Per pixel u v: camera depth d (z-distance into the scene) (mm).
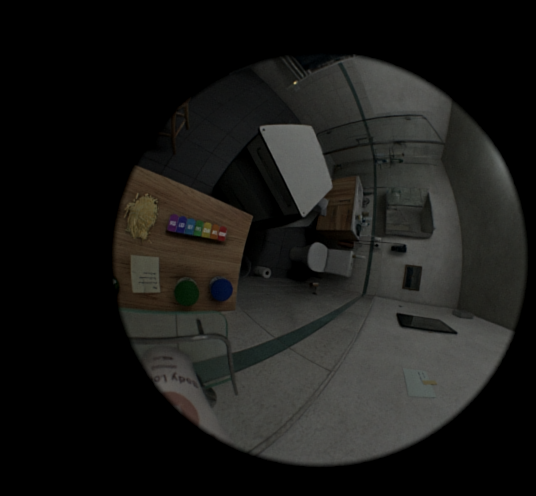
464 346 209
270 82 484
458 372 111
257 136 289
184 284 191
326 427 71
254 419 59
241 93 396
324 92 713
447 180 1107
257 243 1234
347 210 1470
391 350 300
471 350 166
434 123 611
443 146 874
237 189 580
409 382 147
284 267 1650
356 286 1686
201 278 266
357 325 490
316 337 348
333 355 263
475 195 582
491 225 422
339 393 144
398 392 128
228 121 521
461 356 165
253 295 613
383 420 72
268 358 204
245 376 133
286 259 1666
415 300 1252
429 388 109
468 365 112
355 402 121
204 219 254
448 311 814
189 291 202
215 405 52
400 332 439
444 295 1049
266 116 811
